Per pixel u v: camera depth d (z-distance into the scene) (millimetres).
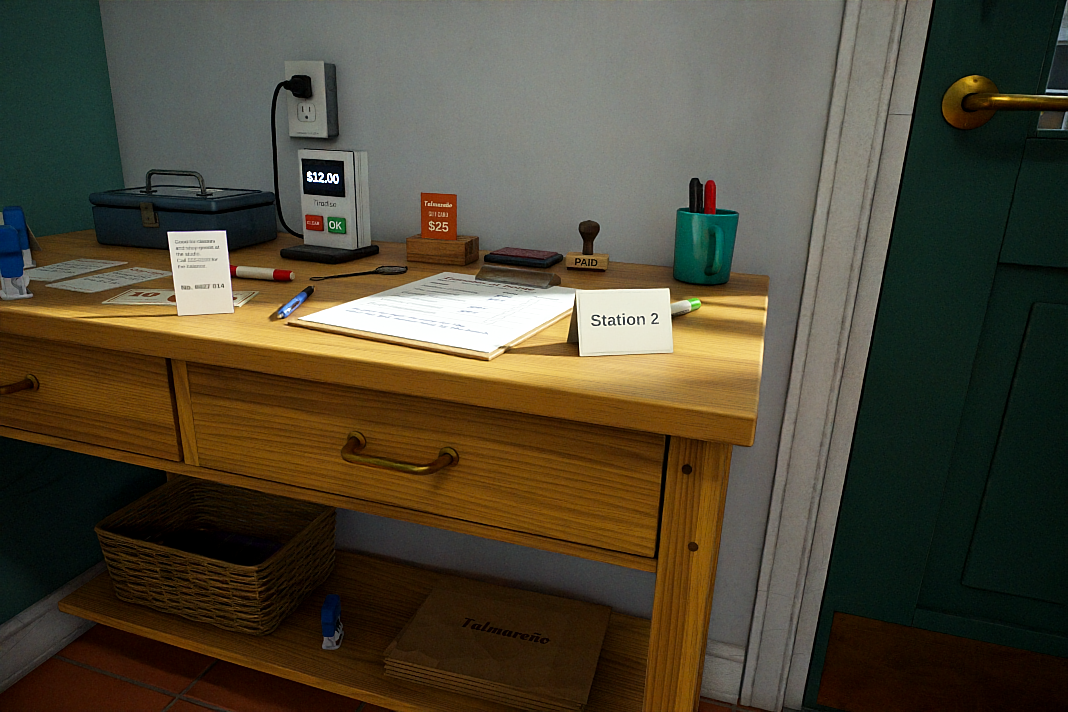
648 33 1015
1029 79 899
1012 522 1067
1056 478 1031
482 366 621
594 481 624
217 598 1156
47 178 1226
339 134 1206
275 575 1155
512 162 1130
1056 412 1006
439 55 1115
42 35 1184
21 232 919
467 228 1186
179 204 1048
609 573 1298
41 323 737
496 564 1368
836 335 1045
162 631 1173
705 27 991
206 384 727
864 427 1088
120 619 1196
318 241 1071
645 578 1278
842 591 1176
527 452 636
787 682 1253
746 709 1269
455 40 1101
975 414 1046
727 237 943
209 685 1279
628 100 1050
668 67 1021
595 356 658
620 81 1046
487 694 1053
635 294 670
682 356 666
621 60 1037
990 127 927
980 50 906
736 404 555
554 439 624
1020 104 858
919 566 1125
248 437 731
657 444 596
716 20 984
